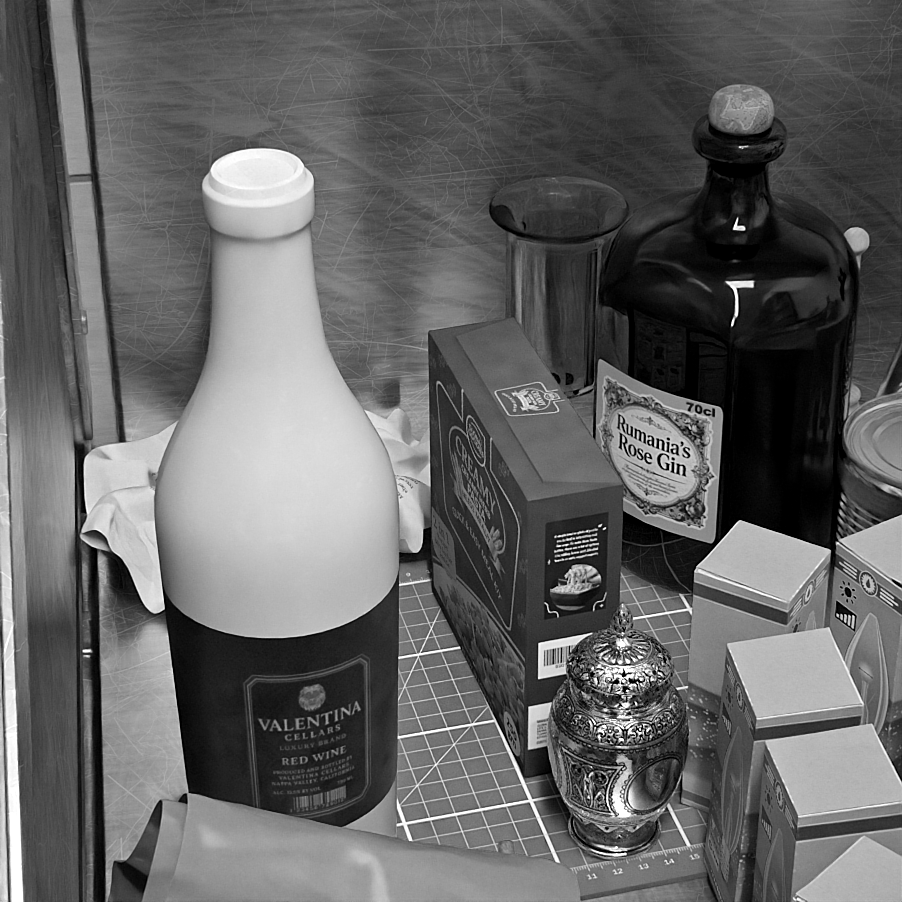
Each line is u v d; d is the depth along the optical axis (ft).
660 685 2.720
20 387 2.377
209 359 2.447
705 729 2.854
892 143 3.589
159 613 3.301
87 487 3.450
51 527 2.708
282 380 2.413
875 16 3.471
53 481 2.827
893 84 3.535
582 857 2.856
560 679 2.907
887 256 3.695
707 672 2.808
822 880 2.313
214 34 3.346
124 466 3.441
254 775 2.618
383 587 2.551
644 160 3.546
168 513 2.494
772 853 2.512
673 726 2.751
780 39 3.470
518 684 2.929
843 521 2.995
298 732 2.579
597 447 2.844
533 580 2.813
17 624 1.908
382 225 3.545
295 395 2.423
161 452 3.516
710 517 3.180
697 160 3.559
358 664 2.566
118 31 3.324
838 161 3.592
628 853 2.845
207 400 2.449
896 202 3.645
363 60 3.398
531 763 2.966
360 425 2.494
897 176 3.621
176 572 2.515
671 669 2.743
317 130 3.447
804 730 2.557
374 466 2.499
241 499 2.434
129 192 3.459
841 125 3.560
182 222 3.497
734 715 2.625
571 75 3.455
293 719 2.568
